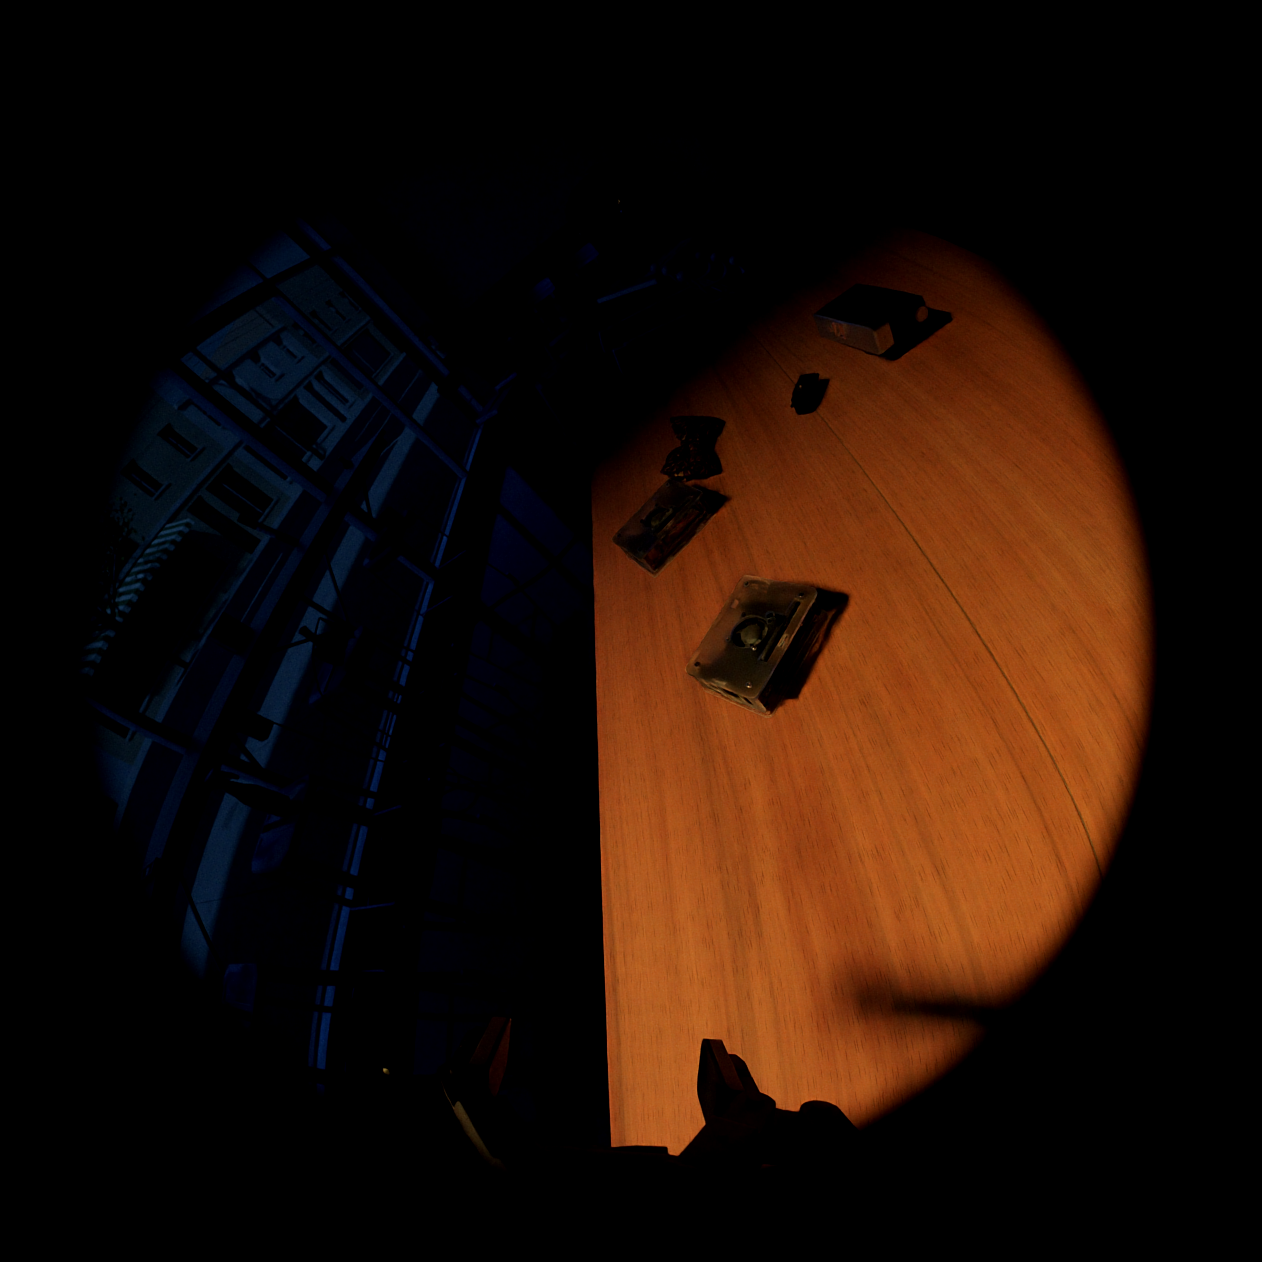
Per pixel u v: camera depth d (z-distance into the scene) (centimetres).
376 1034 172.3
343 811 183.9
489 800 207.6
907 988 21.8
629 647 47.8
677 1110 24.3
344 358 334.2
